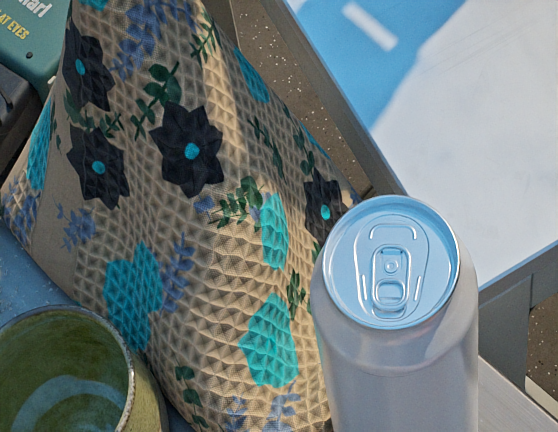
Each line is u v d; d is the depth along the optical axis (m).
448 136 0.721
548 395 1.646
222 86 0.637
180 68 0.614
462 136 0.720
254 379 0.644
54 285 0.738
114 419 0.688
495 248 0.686
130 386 0.628
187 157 0.618
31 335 0.670
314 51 0.761
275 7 0.814
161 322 0.654
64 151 0.677
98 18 0.606
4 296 0.738
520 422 0.666
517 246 0.684
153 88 0.609
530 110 0.722
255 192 0.640
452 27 0.754
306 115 1.888
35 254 0.727
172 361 0.653
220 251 0.630
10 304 0.736
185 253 0.634
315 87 0.804
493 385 0.677
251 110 0.657
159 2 0.609
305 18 0.771
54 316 0.659
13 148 0.764
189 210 0.626
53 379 0.698
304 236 0.697
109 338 0.666
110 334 0.650
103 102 0.636
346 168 1.838
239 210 0.632
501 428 0.666
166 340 0.653
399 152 0.720
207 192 0.623
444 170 0.711
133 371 0.632
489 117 0.723
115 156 0.654
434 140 0.721
